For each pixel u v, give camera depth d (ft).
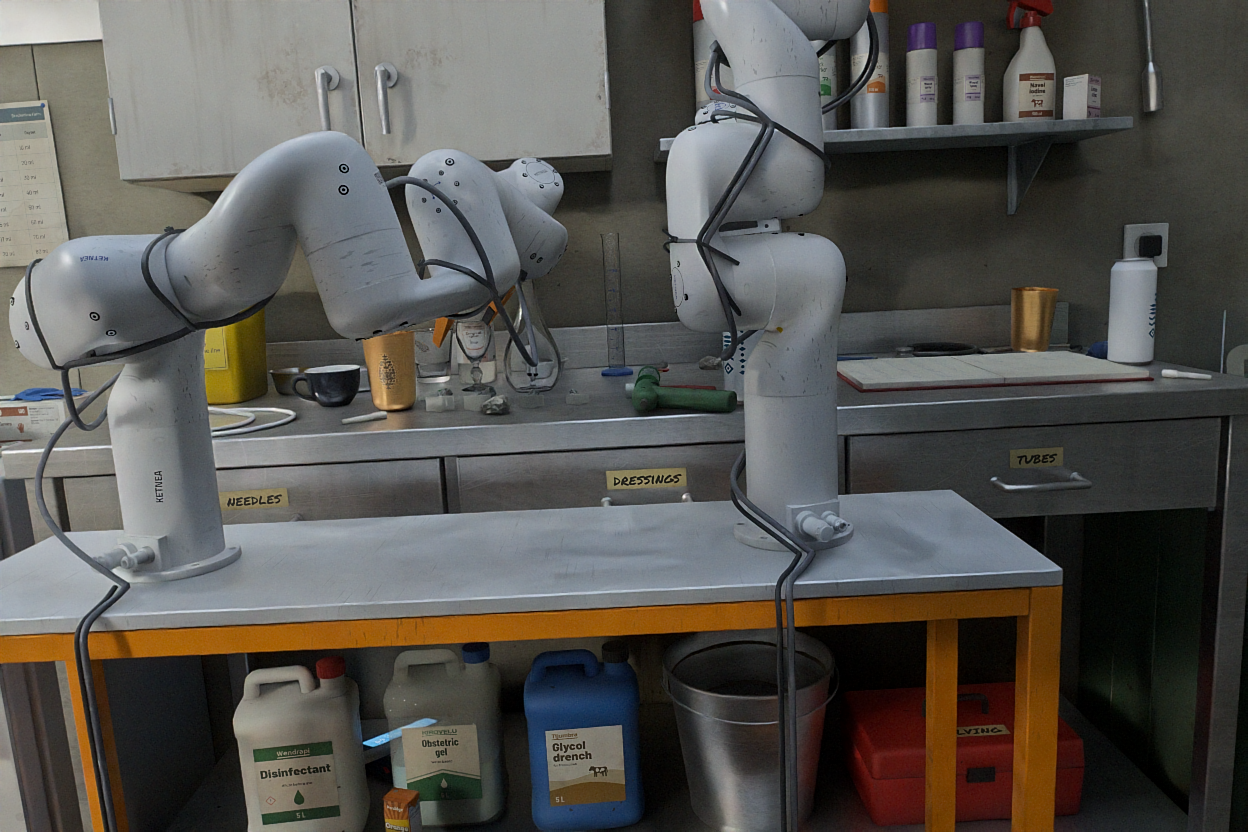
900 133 5.117
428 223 2.782
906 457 4.139
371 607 2.796
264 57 4.848
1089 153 5.798
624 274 5.878
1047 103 5.375
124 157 4.915
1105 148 5.794
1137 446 4.148
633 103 5.703
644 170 5.772
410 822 4.609
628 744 4.847
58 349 2.738
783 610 2.803
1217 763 4.409
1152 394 4.050
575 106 4.911
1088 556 6.156
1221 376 4.328
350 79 4.868
